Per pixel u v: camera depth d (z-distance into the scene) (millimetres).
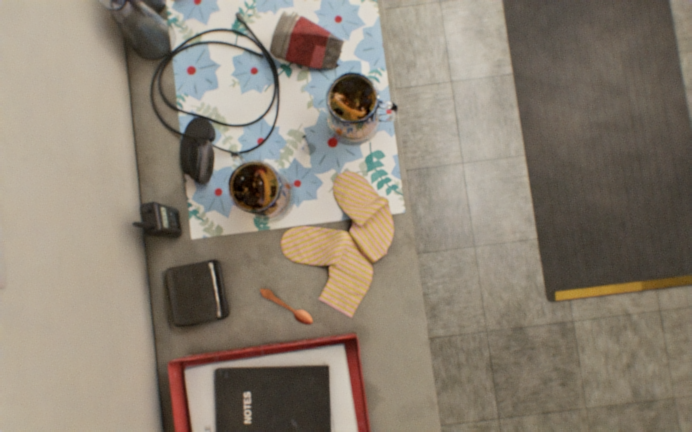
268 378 986
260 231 1044
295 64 1062
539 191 1924
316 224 1042
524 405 1887
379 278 1032
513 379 1894
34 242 693
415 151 1953
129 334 935
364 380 1021
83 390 765
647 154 1918
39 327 681
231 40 1068
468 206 1936
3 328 613
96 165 891
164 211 963
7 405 604
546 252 1912
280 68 1062
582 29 1954
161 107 1064
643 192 1911
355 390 1016
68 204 788
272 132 1055
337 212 1041
